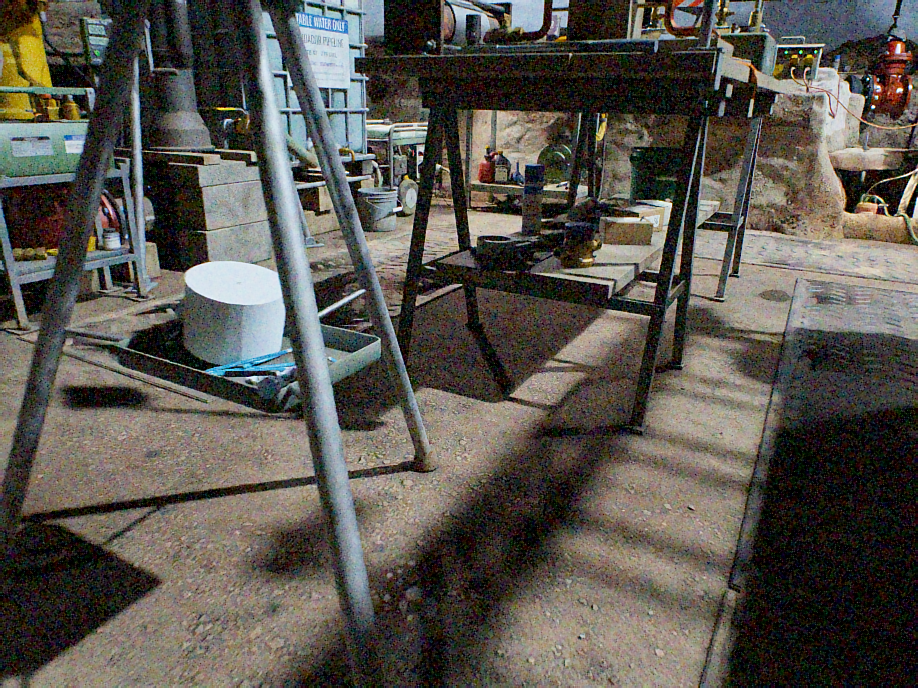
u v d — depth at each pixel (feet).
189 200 9.435
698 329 7.754
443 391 5.939
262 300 2.807
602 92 5.288
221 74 10.824
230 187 9.647
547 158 14.879
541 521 4.123
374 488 4.432
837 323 8.026
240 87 10.706
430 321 7.814
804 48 13.338
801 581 3.627
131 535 3.904
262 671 3.003
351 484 4.473
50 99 7.997
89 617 3.285
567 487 4.492
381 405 5.641
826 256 11.660
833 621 3.360
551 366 6.558
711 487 4.530
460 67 4.819
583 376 6.334
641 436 5.205
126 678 2.948
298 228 2.199
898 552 3.884
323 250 11.337
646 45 4.235
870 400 5.913
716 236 13.264
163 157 9.534
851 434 5.285
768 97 8.484
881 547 3.925
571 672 3.034
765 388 6.155
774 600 3.485
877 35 27.975
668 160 8.934
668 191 9.116
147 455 4.773
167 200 9.615
